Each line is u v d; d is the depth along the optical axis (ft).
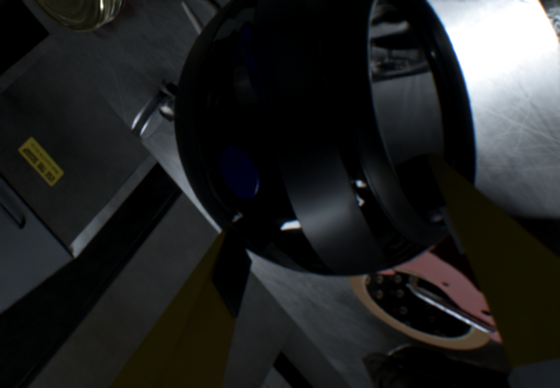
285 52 0.467
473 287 0.997
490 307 0.280
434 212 0.499
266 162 0.464
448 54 0.584
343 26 0.457
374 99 0.468
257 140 0.468
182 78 0.586
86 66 1.832
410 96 0.518
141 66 1.629
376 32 0.500
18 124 5.232
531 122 0.935
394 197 0.431
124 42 1.611
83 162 5.437
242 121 0.479
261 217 0.486
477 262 0.322
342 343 1.856
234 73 0.495
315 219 0.455
